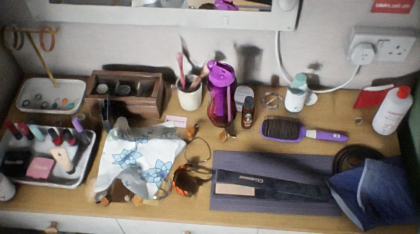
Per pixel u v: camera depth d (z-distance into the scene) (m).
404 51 1.026
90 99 1.103
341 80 1.186
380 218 0.957
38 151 1.099
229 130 1.132
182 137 1.121
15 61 1.225
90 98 1.101
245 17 0.981
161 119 1.157
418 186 1.106
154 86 1.121
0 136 1.135
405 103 1.000
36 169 1.050
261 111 1.167
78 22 1.080
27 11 1.062
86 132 1.109
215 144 1.106
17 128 1.131
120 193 1.028
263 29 1.008
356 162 1.067
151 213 0.997
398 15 0.977
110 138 1.023
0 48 1.145
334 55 1.105
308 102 1.165
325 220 0.979
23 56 1.212
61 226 1.115
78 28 1.098
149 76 1.143
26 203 1.019
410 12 0.967
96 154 1.096
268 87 1.216
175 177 1.028
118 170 1.063
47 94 1.209
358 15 0.986
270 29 1.006
